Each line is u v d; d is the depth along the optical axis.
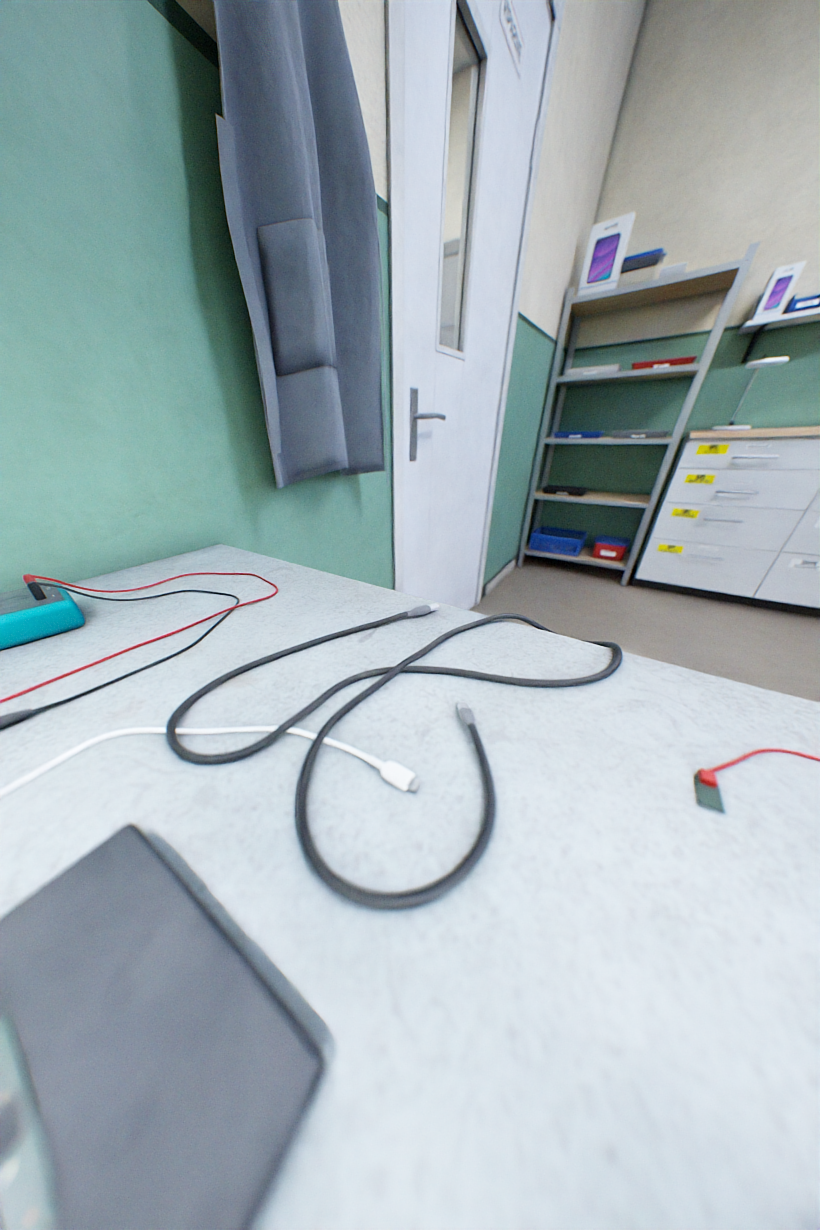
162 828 0.201
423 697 0.296
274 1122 0.110
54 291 0.442
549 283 1.783
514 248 1.380
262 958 0.152
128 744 0.254
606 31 1.532
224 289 0.588
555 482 2.743
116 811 0.210
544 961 0.151
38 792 0.222
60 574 0.509
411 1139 0.117
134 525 0.567
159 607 0.447
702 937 0.159
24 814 0.210
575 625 1.989
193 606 0.450
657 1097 0.124
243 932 0.160
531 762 0.238
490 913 0.165
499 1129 0.118
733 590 2.140
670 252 1.990
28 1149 0.110
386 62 0.736
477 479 1.700
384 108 0.757
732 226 1.863
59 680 0.319
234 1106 0.113
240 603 0.457
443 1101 0.122
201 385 0.594
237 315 0.614
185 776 0.230
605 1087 0.125
